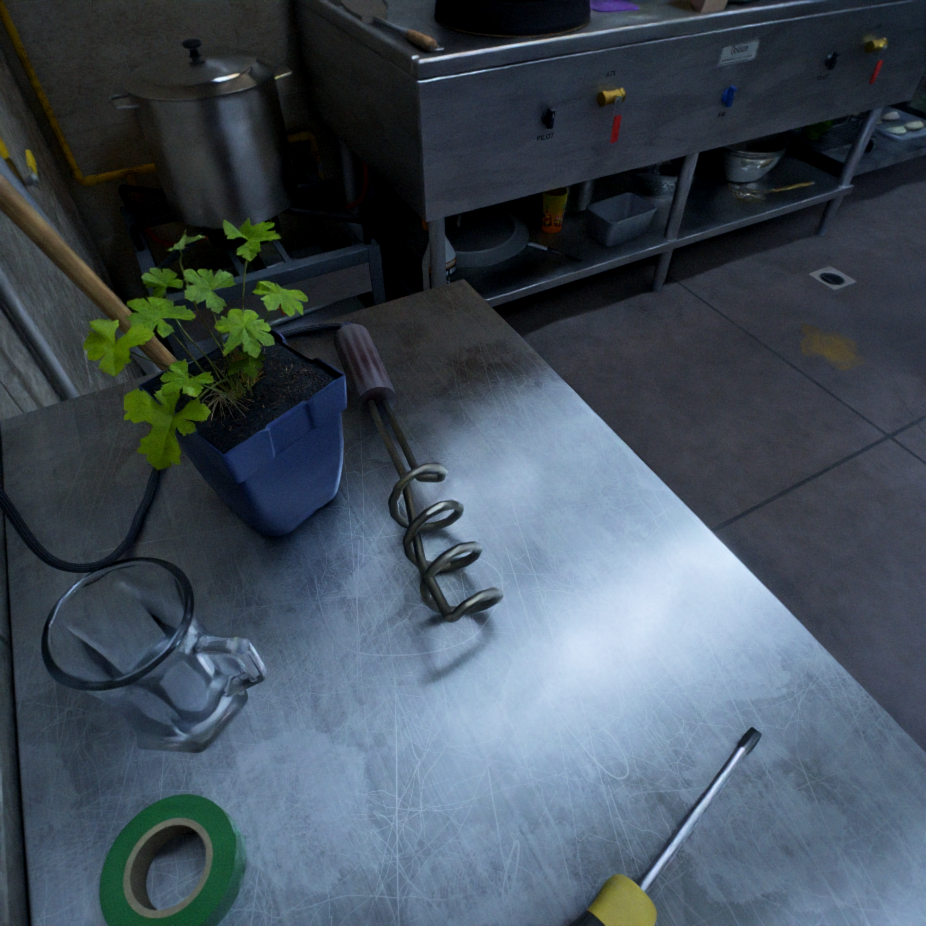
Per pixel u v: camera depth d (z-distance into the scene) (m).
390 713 0.350
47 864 0.300
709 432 1.682
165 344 1.944
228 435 0.349
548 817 0.315
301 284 1.579
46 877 0.296
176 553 0.422
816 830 0.310
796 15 1.554
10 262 0.772
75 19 1.513
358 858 0.303
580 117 1.452
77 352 0.969
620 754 0.335
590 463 0.476
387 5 1.525
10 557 0.419
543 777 0.328
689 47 1.466
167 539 0.429
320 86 1.759
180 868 0.300
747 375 1.840
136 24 1.577
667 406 1.751
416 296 0.626
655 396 1.778
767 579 1.377
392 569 0.413
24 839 0.318
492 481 0.464
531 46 1.280
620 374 1.843
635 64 1.427
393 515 0.417
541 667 0.368
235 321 0.322
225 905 0.282
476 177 1.426
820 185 2.246
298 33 1.767
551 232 2.005
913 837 0.307
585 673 0.365
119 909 0.273
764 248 2.330
